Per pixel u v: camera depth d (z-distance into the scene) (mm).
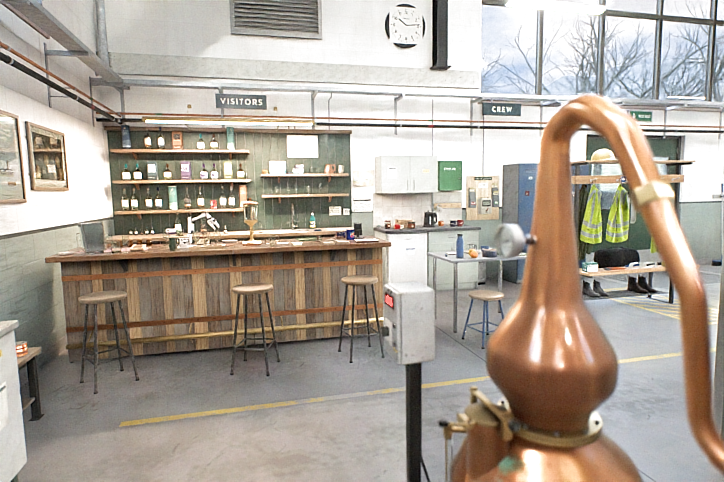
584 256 5280
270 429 2728
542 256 1049
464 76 6661
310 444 2558
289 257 4208
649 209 792
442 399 3082
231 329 4146
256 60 5948
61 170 4304
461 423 1039
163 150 5616
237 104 5727
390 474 2275
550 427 1041
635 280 5594
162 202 5869
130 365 3796
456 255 4554
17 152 3493
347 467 2339
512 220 6799
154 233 5883
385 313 1571
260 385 3356
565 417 1016
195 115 5672
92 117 5271
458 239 4521
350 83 6291
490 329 4609
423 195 6728
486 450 1051
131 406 3056
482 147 6891
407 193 6665
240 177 5921
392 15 6310
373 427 2731
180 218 5941
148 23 5643
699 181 7945
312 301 4302
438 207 6698
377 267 4422
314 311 4311
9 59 2995
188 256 3993
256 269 4142
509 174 6826
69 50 4108
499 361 1062
